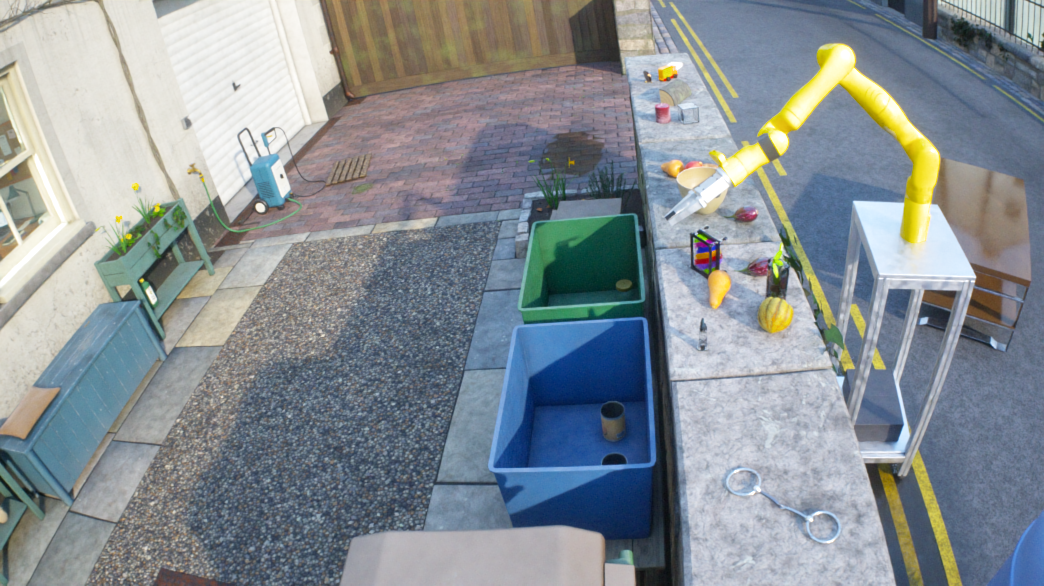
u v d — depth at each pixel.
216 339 3.732
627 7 6.167
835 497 1.096
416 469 2.622
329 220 4.829
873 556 0.963
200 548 2.383
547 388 2.027
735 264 1.804
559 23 6.942
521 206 4.413
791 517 1.089
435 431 2.793
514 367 1.808
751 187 2.167
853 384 1.877
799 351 1.458
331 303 3.823
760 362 1.461
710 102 2.945
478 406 2.873
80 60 3.344
